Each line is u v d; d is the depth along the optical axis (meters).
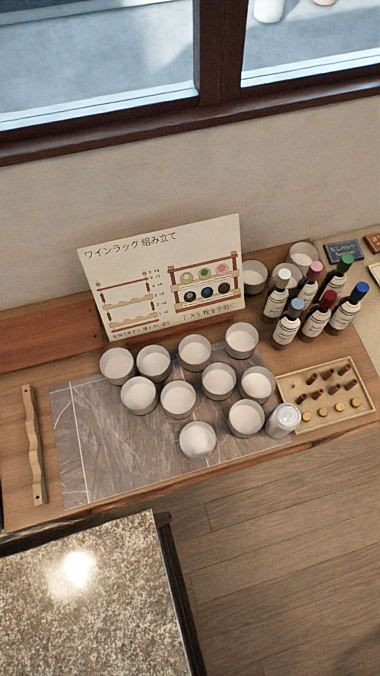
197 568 1.619
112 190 0.911
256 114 0.823
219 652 1.505
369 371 1.132
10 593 0.905
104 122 0.787
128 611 0.894
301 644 1.519
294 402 1.087
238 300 1.164
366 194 1.206
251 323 1.191
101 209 0.954
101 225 1.003
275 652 1.507
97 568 0.928
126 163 0.855
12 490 0.991
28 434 1.018
